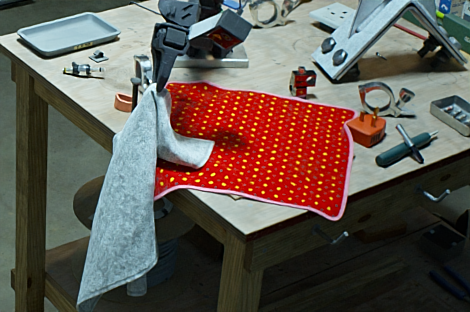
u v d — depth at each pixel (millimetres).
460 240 2480
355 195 1769
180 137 1881
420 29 2265
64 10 4281
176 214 2350
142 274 1842
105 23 2240
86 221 2330
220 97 2013
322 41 2214
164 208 2342
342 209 1739
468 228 2815
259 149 1862
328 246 2510
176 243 2398
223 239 1801
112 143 2022
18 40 2213
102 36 2186
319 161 1829
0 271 2947
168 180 1805
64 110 2141
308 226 1761
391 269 2403
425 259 2463
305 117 1953
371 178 1799
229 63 2113
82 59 2146
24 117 2258
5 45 2195
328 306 2332
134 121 1813
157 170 1828
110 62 2136
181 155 1802
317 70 2111
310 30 2255
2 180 3307
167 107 1826
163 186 1811
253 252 1721
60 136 3514
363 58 2154
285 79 2081
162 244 2346
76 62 2136
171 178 1803
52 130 3544
